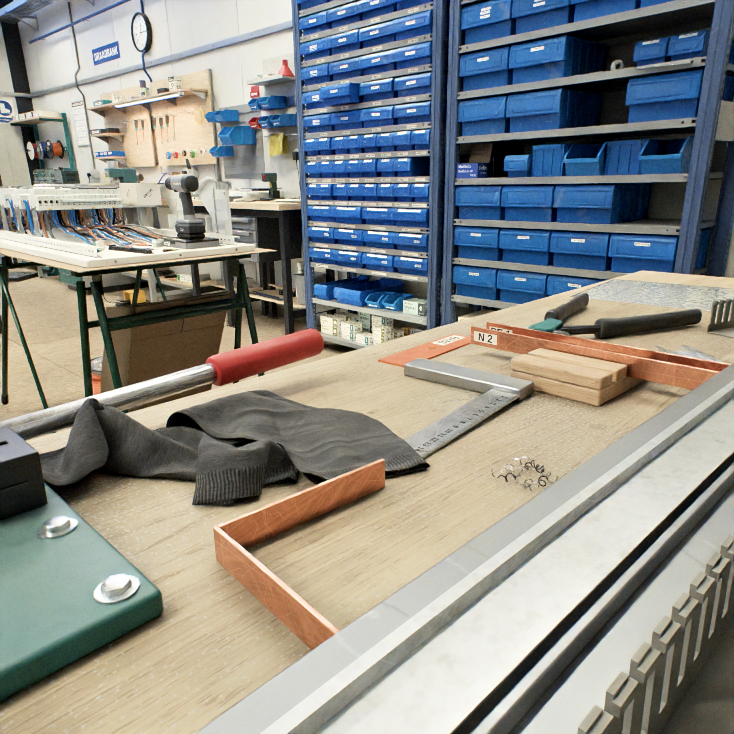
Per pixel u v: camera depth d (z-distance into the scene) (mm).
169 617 287
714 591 180
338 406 546
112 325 1937
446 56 2819
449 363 667
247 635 275
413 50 2879
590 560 239
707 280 1147
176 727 231
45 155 7183
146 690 247
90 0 5938
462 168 2847
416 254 3151
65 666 260
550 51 2444
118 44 5745
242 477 385
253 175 4720
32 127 7580
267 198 4177
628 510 274
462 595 211
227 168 4945
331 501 373
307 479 414
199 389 2558
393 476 416
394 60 2967
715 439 346
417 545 338
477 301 2943
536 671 178
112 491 403
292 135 4288
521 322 848
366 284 3835
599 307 935
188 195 2012
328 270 4190
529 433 483
